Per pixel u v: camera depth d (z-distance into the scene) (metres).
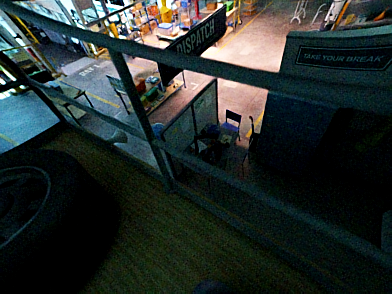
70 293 0.970
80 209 0.883
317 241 3.396
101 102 6.727
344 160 3.749
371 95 0.336
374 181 3.747
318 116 2.953
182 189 1.200
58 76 8.125
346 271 3.170
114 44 0.618
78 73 8.203
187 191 1.172
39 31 9.957
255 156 4.591
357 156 3.572
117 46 0.614
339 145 3.600
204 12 10.568
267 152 4.043
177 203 1.237
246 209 3.834
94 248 0.994
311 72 3.060
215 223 1.134
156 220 1.186
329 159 3.902
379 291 3.078
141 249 1.096
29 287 0.794
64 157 1.019
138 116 0.846
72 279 0.938
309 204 3.776
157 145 0.945
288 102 3.063
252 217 3.728
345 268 3.189
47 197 0.885
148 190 1.321
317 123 3.033
